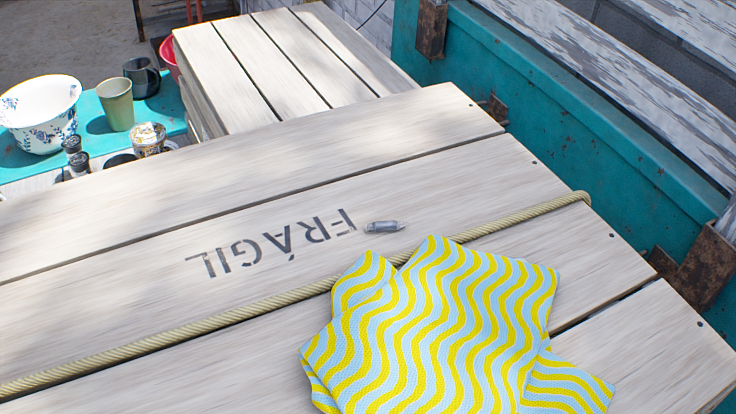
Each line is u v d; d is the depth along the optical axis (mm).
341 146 612
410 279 450
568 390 409
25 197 524
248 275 474
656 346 443
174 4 3487
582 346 441
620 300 497
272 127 631
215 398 389
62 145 1153
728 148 686
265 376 405
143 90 1464
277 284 469
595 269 503
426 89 711
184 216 520
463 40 1193
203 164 577
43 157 1286
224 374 404
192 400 385
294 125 636
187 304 447
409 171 588
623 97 833
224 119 895
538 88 1024
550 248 520
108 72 3122
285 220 525
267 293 462
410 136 634
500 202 562
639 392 410
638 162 843
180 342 429
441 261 473
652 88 777
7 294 435
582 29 867
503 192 574
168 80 1567
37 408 364
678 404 402
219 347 420
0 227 491
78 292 445
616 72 831
